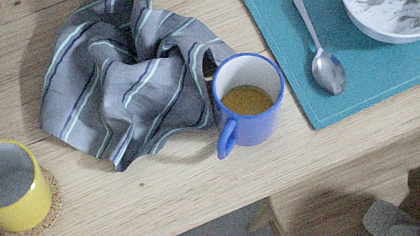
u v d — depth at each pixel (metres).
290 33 1.115
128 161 1.052
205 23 1.129
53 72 1.062
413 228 1.215
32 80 1.101
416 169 1.367
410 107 1.081
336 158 1.057
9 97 1.092
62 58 1.067
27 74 1.104
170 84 1.039
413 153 1.377
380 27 1.110
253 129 1.007
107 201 1.040
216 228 1.797
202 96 1.036
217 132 1.072
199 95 1.064
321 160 1.056
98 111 1.070
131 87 1.030
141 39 1.040
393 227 1.238
